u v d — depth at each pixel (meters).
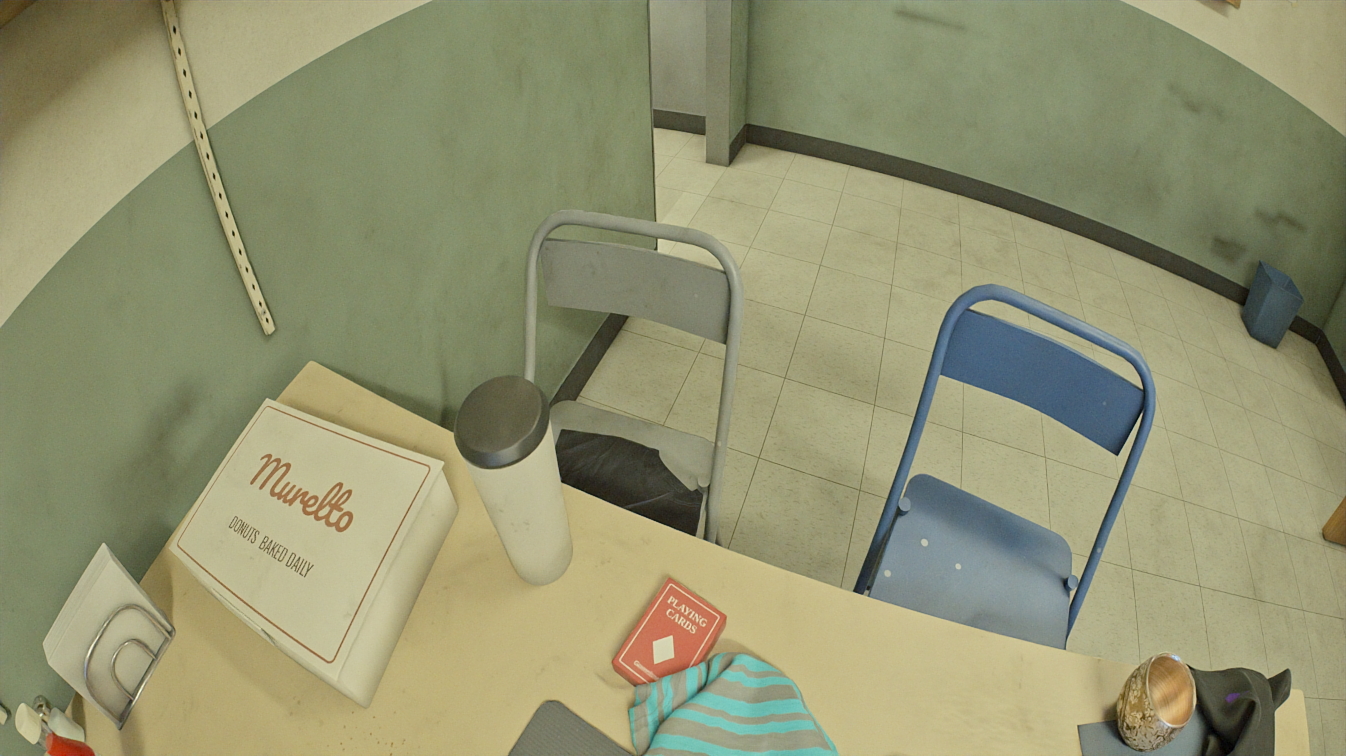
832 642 0.493
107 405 0.423
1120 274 2.306
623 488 0.965
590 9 1.340
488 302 1.236
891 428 1.675
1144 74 1.950
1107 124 2.171
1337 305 1.789
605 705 0.454
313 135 0.691
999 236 2.461
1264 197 1.864
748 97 2.891
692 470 0.995
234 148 0.561
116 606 0.350
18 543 0.279
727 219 2.476
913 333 1.972
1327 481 1.364
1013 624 0.774
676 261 0.904
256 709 0.401
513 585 0.530
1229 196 1.984
